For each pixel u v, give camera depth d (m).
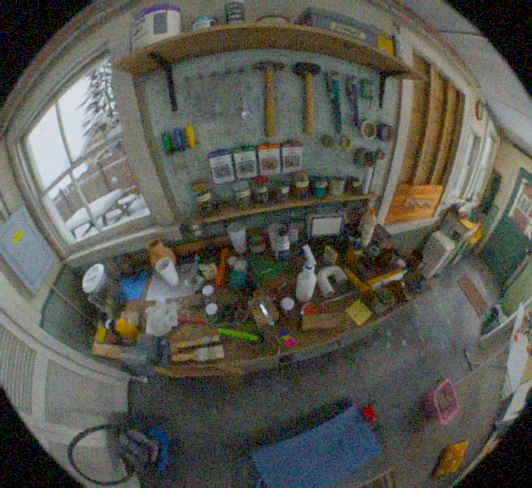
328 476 0.353
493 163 0.804
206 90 0.433
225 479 0.414
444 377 0.715
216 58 0.347
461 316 1.081
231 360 0.522
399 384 0.871
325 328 0.588
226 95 0.466
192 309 0.680
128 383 0.949
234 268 0.802
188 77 0.375
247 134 0.594
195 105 0.464
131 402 0.808
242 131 0.581
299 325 0.609
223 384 1.089
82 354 0.591
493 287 1.091
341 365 1.136
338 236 0.891
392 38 0.205
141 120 0.439
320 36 0.230
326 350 1.055
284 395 1.011
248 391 1.048
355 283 0.682
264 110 0.536
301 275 0.613
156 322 0.595
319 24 0.193
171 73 0.340
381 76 0.421
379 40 0.225
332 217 0.761
